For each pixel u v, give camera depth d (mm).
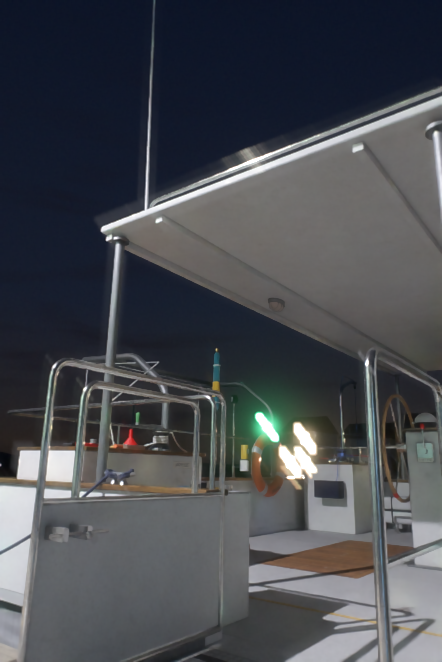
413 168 2379
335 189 2574
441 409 1665
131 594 1782
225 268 3627
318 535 5760
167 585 1927
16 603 2864
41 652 1483
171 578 1950
